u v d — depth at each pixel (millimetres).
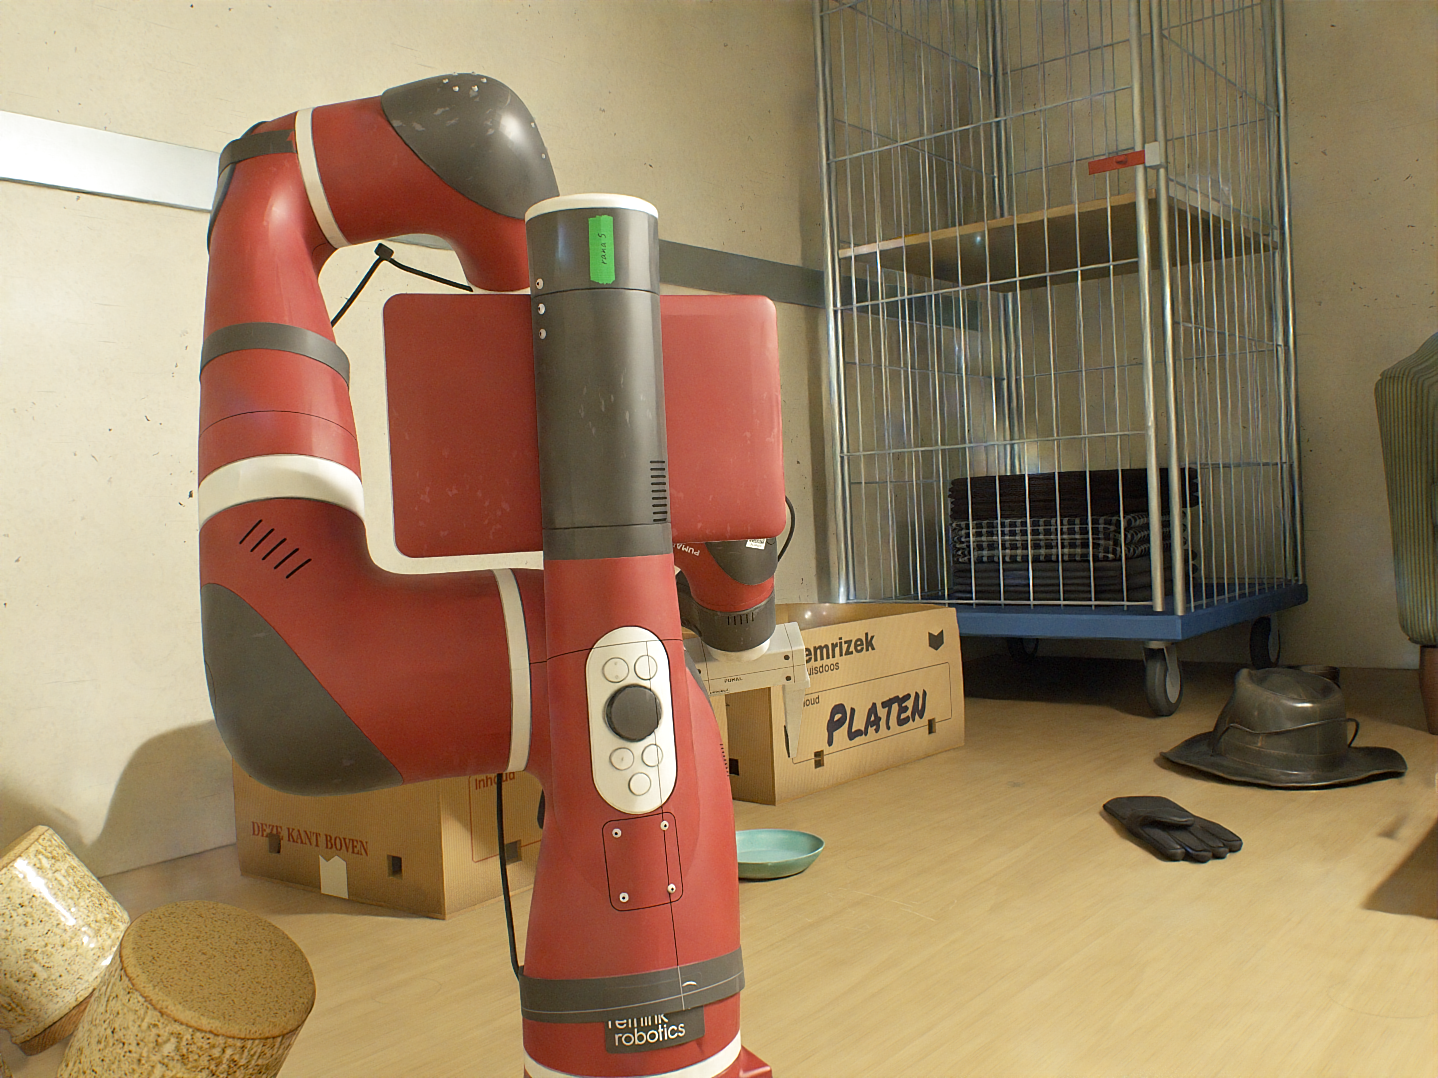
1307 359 2919
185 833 1692
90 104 1620
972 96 3412
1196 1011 1038
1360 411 2855
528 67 2195
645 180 2416
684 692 794
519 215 982
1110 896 1343
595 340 767
